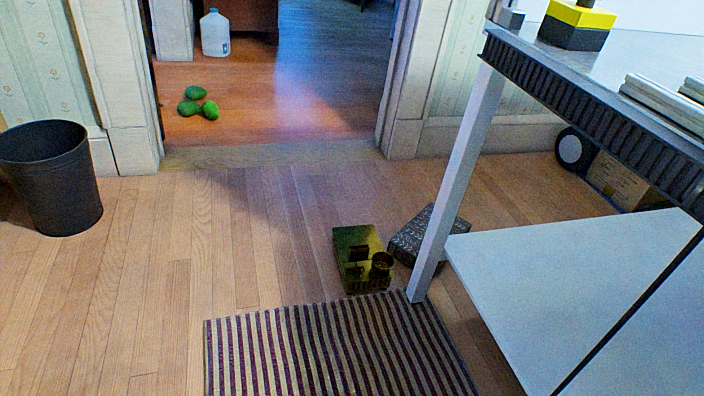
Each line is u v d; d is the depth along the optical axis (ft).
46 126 3.534
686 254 1.052
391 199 4.666
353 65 7.977
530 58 1.702
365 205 4.517
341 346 3.076
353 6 11.955
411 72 4.610
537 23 2.212
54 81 3.653
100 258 3.455
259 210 4.223
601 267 3.095
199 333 3.026
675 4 2.421
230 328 3.059
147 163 4.351
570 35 1.791
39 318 2.939
